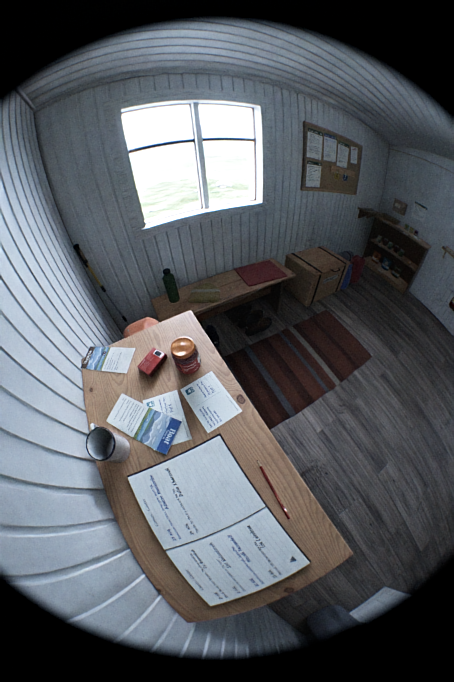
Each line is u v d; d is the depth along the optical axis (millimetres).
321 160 1146
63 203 725
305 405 1335
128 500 349
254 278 1565
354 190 1531
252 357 1636
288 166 1142
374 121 635
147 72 279
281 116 763
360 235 2215
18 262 352
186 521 310
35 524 111
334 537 245
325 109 700
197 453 416
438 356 1374
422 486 667
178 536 284
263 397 1410
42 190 514
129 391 547
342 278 1917
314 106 681
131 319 1579
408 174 1125
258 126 834
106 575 132
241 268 1673
